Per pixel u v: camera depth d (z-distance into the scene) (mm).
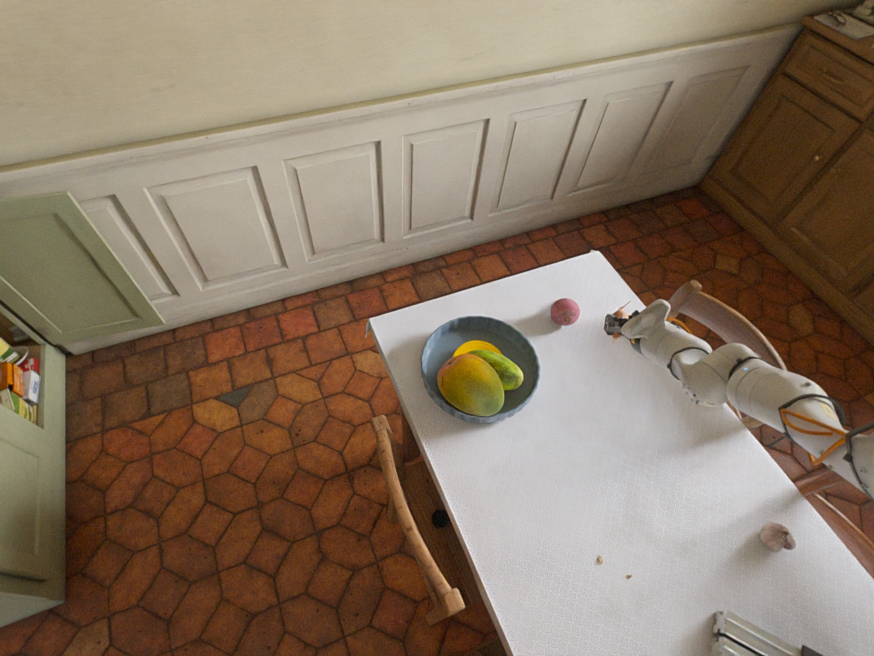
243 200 1689
